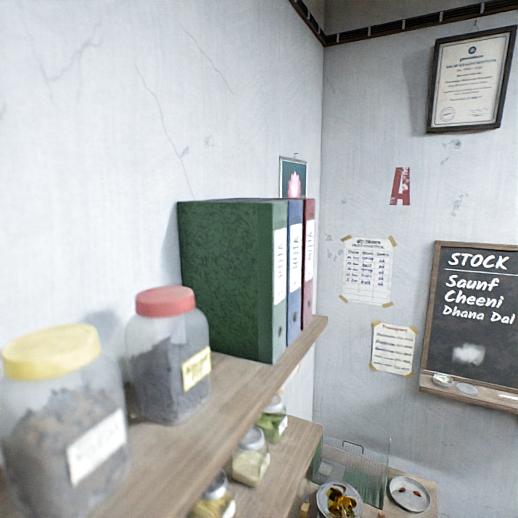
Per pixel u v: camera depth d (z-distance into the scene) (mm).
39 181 407
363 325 1494
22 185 390
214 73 702
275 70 959
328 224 1469
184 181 651
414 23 1167
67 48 422
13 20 367
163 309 428
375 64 1257
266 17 880
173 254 642
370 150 1329
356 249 1435
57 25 409
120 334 543
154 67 554
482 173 1179
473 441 1384
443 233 1274
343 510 1158
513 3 1042
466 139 1179
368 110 1302
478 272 1235
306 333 747
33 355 292
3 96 365
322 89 1360
